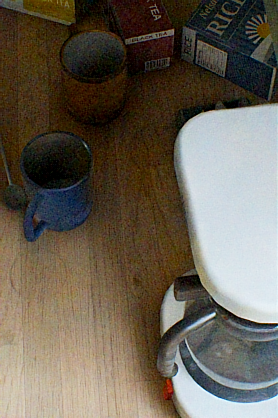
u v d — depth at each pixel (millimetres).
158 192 1167
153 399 1030
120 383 1040
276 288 735
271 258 749
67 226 1124
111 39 1178
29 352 1058
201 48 1234
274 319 739
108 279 1106
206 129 812
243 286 736
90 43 1193
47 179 1163
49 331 1071
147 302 1091
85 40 1186
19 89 1248
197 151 800
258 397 981
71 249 1126
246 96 1244
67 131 1213
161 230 1140
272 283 737
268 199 777
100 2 1329
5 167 1173
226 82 1256
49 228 1130
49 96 1242
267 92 1227
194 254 764
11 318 1079
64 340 1066
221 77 1257
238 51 1198
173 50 1284
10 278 1105
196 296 791
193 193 779
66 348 1061
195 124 815
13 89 1248
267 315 733
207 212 770
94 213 1151
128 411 1023
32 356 1055
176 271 1112
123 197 1163
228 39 1207
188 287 779
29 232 1071
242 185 783
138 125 1219
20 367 1048
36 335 1068
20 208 1146
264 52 1196
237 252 751
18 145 1202
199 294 789
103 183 1173
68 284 1102
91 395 1032
